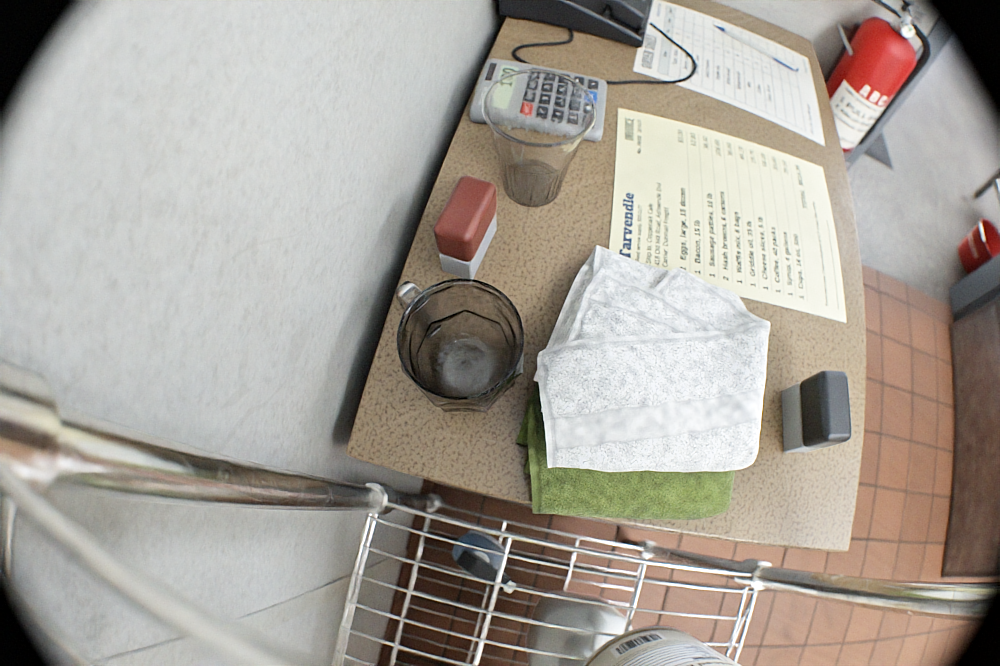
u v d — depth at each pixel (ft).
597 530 3.615
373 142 1.226
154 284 0.580
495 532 1.582
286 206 0.903
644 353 1.242
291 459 1.191
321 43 0.805
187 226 0.623
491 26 2.034
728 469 1.176
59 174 0.347
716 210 1.600
